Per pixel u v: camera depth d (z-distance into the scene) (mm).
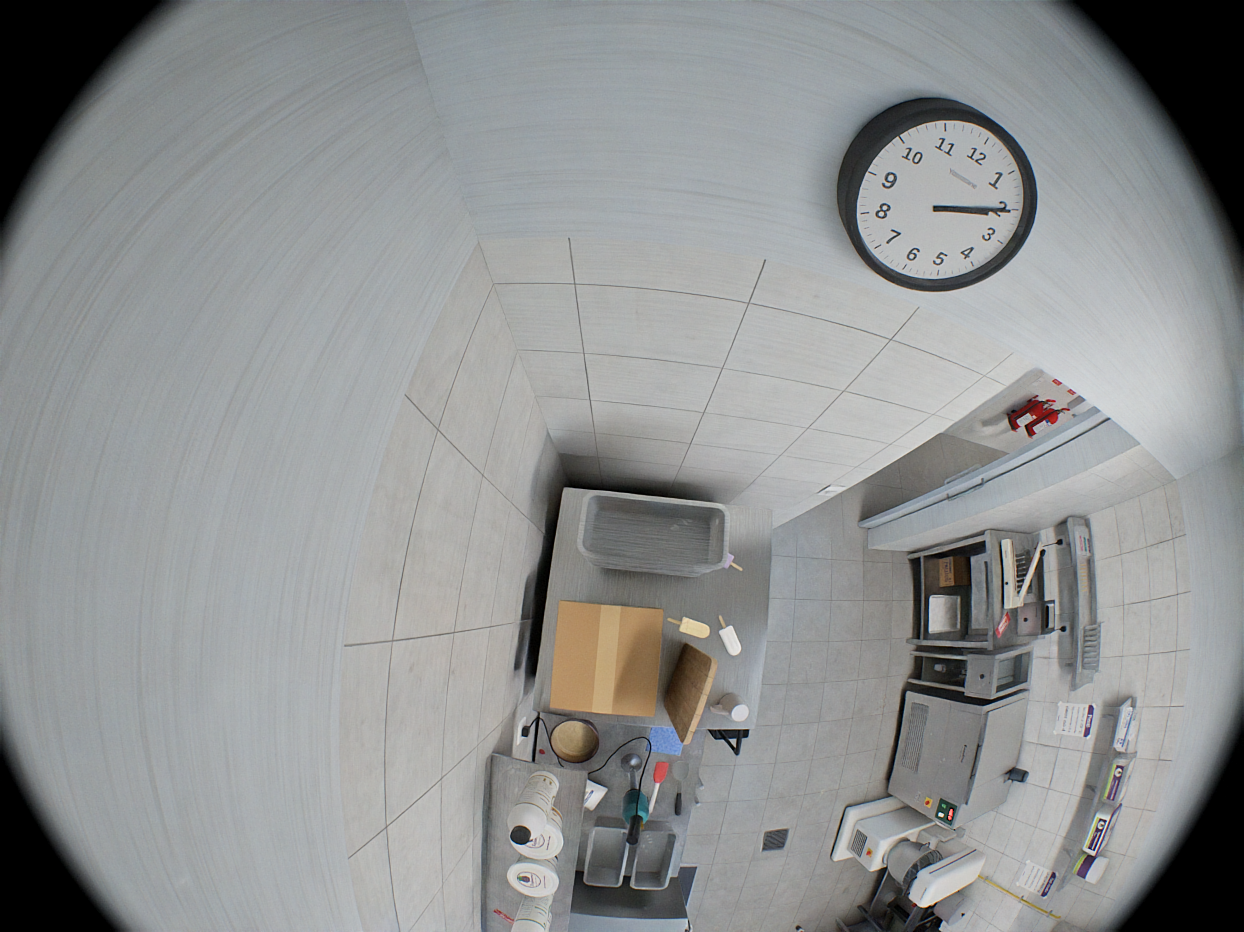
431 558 505
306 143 138
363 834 260
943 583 2053
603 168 360
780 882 1581
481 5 136
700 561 962
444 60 196
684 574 1071
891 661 2127
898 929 966
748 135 285
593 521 996
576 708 864
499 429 736
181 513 129
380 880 252
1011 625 1330
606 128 303
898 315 488
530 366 829
